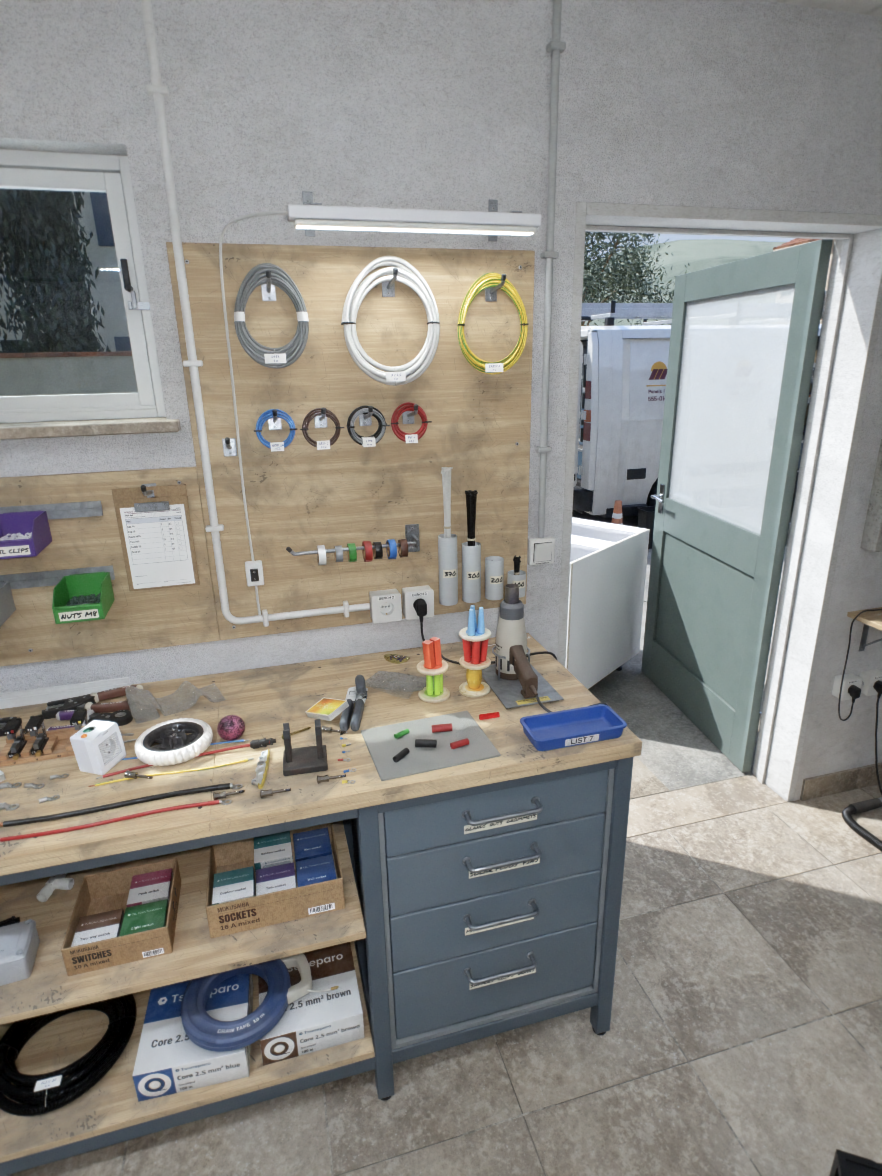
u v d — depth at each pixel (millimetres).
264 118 1481
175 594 1730
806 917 2099
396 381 1671
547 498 1952
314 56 1471
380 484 1787
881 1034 1735
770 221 1875
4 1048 1515
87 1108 1439
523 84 1600
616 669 3776
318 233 1579
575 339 1828
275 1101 1606
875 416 2179
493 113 1601
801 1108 1569
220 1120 1568
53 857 1163
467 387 1770
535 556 1962
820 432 2294
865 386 2132
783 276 2357
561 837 1509
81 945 1325
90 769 1363
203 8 1393
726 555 2827
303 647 1890
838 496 2256
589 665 3316
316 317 1618
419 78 1538
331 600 1850
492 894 1511
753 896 2185
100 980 1328
